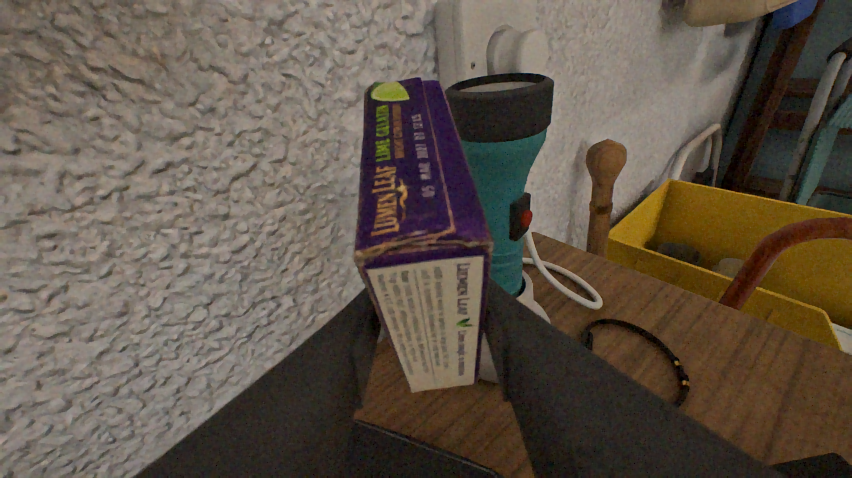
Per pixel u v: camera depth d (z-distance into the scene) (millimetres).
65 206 152
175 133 168
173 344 203
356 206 253
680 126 729
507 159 176
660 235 764
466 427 230
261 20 175
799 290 617
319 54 199
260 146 196
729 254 677
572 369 56
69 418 181
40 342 163
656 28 483
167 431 219
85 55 141
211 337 216
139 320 187
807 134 596
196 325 208
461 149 82
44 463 181
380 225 66
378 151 83
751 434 206
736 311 281
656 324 280
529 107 160
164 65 157
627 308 298
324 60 202
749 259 373
